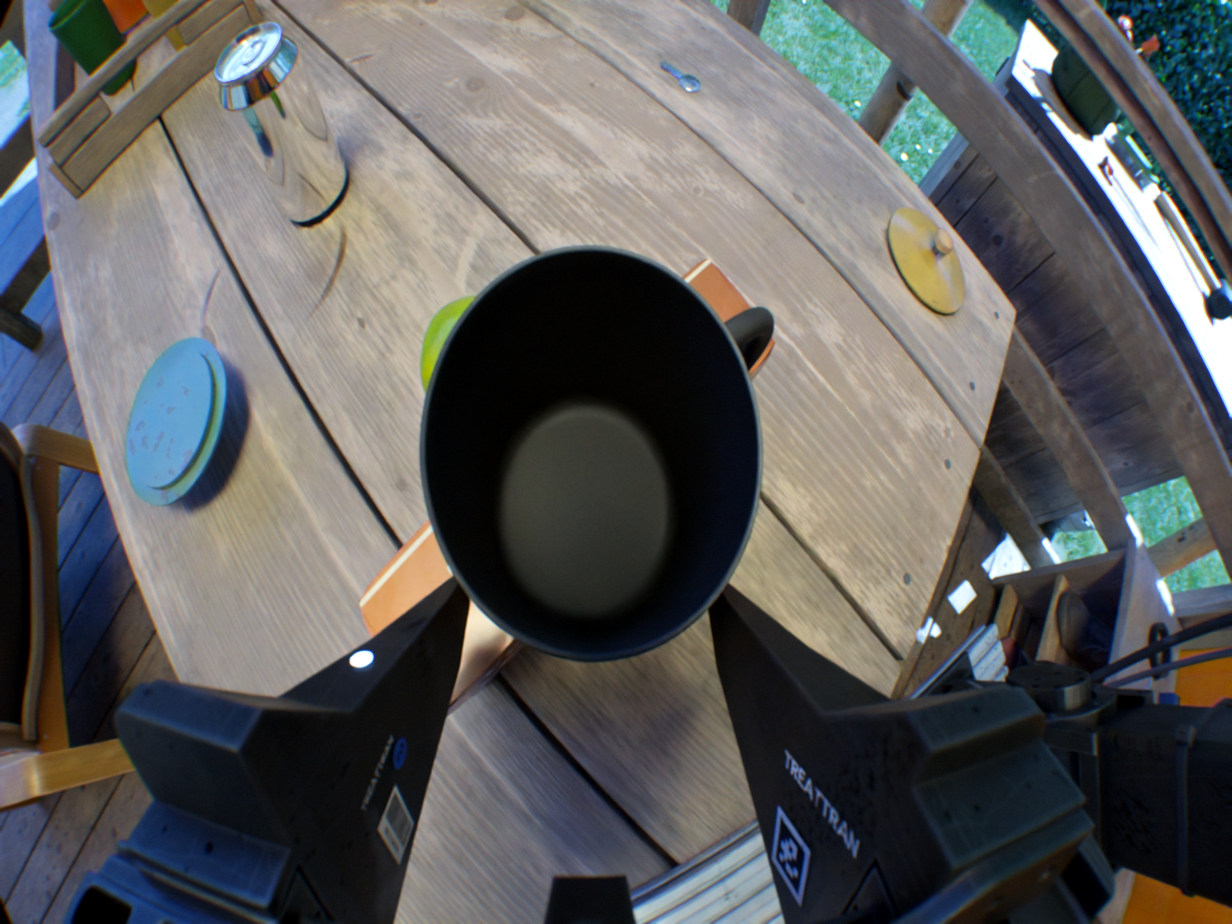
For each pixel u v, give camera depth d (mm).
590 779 268
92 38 263
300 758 50
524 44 393
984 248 838
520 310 123
